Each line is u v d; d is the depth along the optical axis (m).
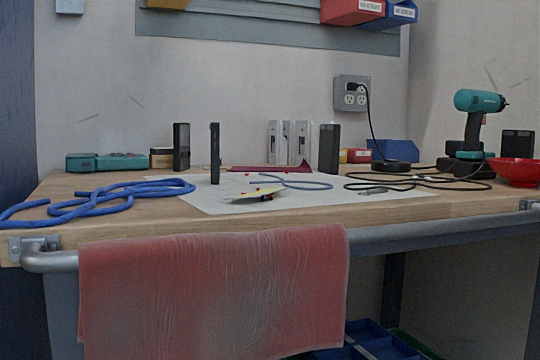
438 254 1.367
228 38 1.230
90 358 0.408
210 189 0.768
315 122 1.368
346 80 1.332
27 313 0.810
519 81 1.054
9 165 0.723
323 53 1.345
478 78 1.182
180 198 0.675
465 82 1.229
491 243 1.165
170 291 0.448
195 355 0.471
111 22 1.116
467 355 1.247
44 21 1.057
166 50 1.178
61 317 0.524
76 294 0.528
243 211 0.577
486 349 1.179
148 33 1.151
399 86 1.462
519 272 1.077
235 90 1.263
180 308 0.458
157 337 0.449
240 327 0.465
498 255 1.142
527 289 1.053
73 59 1.096
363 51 1.390
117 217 0.531
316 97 1.357
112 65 1.134
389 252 0.705
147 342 0.444
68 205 0.589
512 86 1.076
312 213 0.584
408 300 1.512
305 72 1.332
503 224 0.624
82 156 1.010
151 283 0.436
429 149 1.391
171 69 1.190
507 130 1.003
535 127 1.019
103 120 1.146
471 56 1.200
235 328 0.462
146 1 1.117
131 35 1.139
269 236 0.487
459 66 1.246
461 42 1.231
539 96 1.003
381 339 1.161
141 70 1.162
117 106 1.154
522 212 0.644
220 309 0.458
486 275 1.182
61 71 1.090
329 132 1.010
